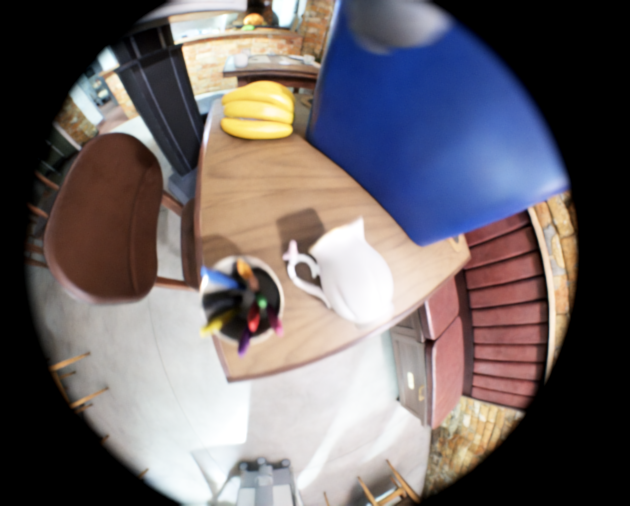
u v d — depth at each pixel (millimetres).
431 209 175
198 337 717
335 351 172
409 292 216
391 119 131
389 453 558
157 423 394
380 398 770
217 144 230
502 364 264
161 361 597
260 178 222
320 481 412
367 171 222
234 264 124
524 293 241
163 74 206
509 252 328
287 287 185
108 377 380
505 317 323
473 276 535
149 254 262
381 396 776
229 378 138
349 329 183
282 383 730
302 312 180
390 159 176
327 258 147
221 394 629
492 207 93
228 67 408
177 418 471
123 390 398
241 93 182
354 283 126
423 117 101
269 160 236
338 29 66
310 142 260
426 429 662
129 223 211
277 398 690
